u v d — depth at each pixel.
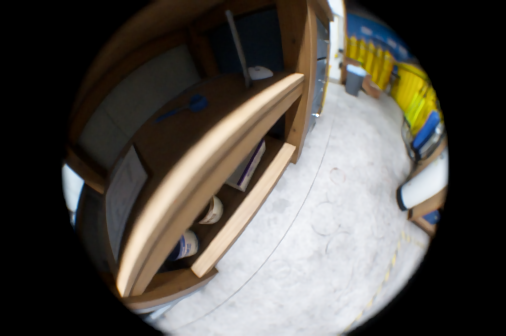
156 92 0.342
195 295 0.274
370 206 0.398
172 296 0.103
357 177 0.514
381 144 0.580
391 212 0.312
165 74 0.326
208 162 0.122
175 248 0.235
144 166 0.131
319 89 0.497
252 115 0.151
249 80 0.198
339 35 0.576
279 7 0.084
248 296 0.286
